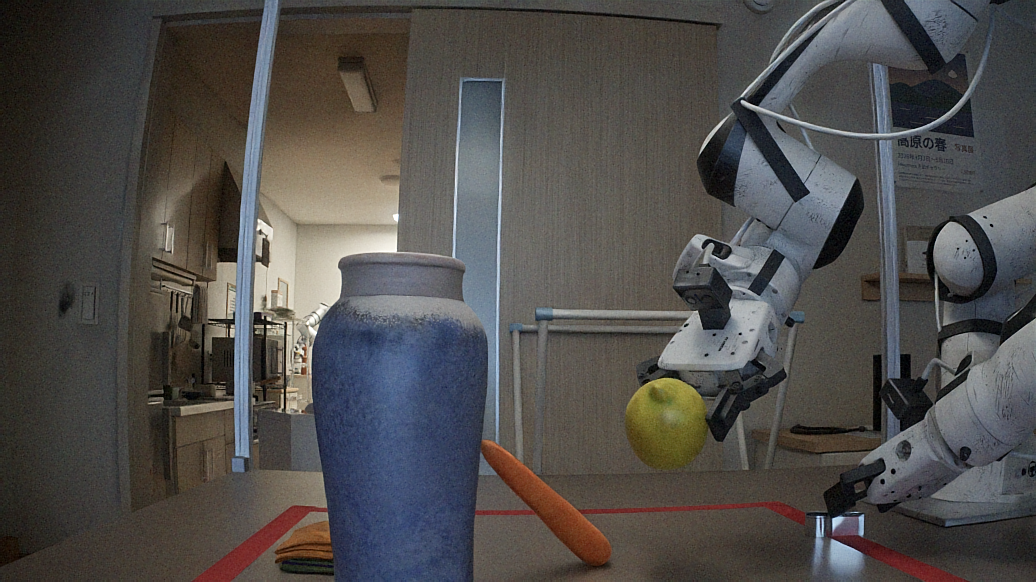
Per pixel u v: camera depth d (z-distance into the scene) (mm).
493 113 2181
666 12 2263
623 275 2205
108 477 1951
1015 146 2531
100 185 1991
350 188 6120
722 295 785
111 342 1977
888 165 1643
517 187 2167
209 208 3749
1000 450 700
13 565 577
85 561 640
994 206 1035
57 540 1901
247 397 1404
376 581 507
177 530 833
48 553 643
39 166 1952
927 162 2452
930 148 2458
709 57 2290
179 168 3257
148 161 2033
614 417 2178
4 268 1915
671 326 2200
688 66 2276
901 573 719
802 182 811
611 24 2243
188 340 4415
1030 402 648
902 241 2420
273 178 5666
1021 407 656
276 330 6637
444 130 2140
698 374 794
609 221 2207
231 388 4290
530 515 1079
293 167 5379
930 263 1120
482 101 2177
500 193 2157
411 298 525
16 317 1917
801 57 787
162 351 2643
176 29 2070
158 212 3031
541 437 1689
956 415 713
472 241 2151
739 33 2364
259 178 1449
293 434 2461
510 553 844
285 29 2179
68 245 1963
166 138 3056
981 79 2523
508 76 2180
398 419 505
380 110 4242
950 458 745
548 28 2209
